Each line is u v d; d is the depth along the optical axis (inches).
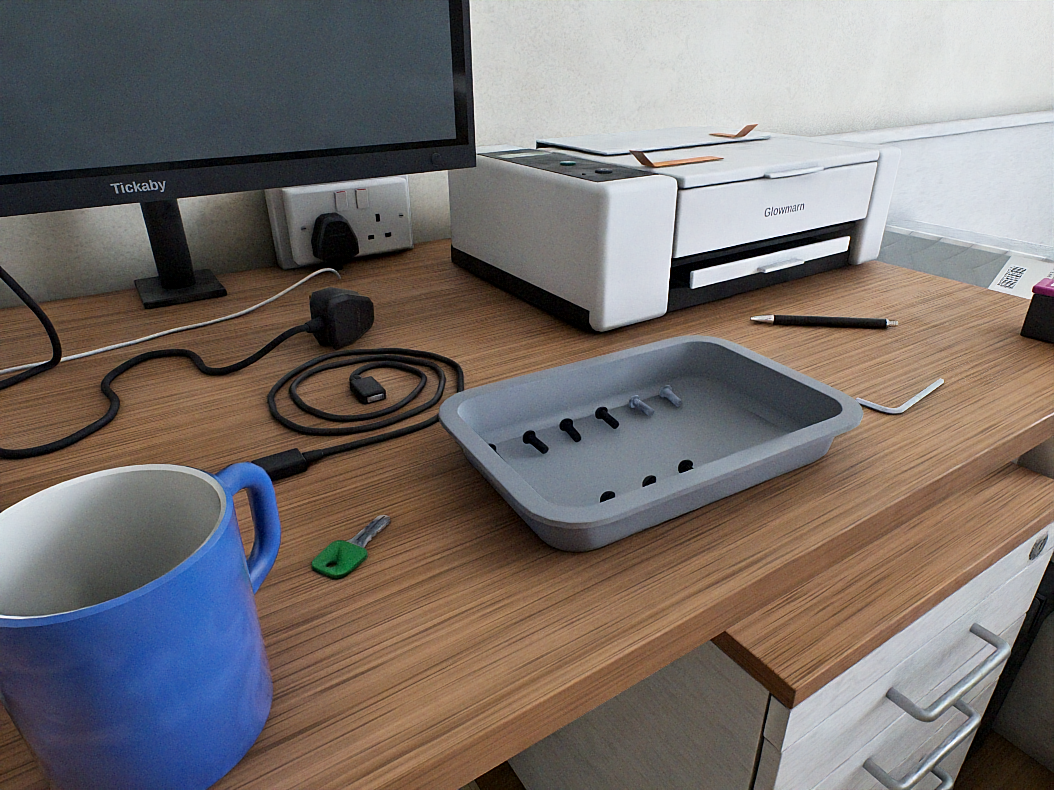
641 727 24.87
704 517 15.13
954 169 61.20
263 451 17.77
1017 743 41.74
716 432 18.29
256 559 12.03
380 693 11.08
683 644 12.75
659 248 24.01
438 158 23.32
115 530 10.44
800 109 49.92
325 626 12.37
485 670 11.47
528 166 25.60
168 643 8.31
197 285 29.31
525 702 10.90
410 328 25.47
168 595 8.11
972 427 18.56
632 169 24.62
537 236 25.71
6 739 10.39
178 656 8.47
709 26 42.69
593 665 11.54
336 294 23.39
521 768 37.00
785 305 27.36
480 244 29.66
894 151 29.43
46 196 17.96
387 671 11.47
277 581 13.43
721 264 26.21
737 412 19.27
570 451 17.49
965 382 21.02
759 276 28.33
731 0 42.85
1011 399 20.00
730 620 13.40
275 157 20.60
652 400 19.97
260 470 11.63
